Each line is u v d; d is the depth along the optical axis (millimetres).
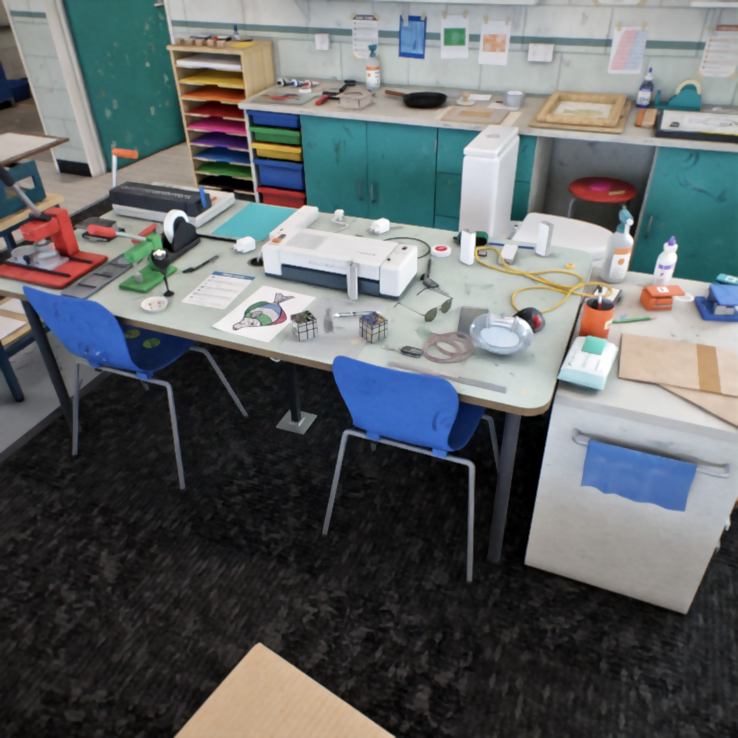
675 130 2776
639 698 1662
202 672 1741
